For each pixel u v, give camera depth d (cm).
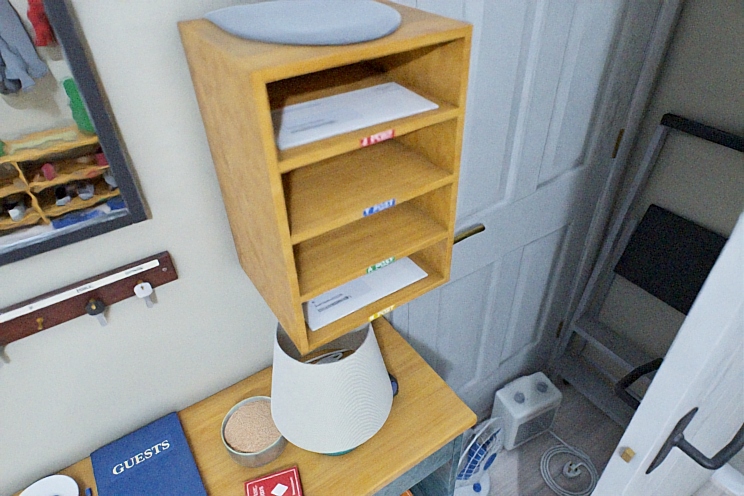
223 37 54.6
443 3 82.6
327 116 60.1
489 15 90.1
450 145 66.4
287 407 76.2
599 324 169.5
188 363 91.5
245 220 69.2
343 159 72.7
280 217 55.0
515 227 133.0
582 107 122.3
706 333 54.4
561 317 185.1
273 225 57.3
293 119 59.7
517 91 106.0
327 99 64.7
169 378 90.8
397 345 108.1
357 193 64.9
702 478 148.8
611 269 164.0
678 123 131.6
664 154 141.1
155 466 85.0
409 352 106.5
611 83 123.7
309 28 53.3
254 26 54.8
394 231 74.6
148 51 61.3
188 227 77.0
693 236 139.8
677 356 58.7
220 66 52.0
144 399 90.0
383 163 71.4
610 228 166.0
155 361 86.9
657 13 118.8
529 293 159.8
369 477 84.7
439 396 97.4
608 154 141.2
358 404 75.3
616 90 126.3
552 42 103.1
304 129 57.2
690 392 60.5
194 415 95.3
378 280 80.0
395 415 94.2
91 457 86.6
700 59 124.4
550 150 124.7
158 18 60.0
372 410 78.2
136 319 80.2
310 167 71.0
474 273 135.2
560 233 151.2
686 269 141.9
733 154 125.9
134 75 61.8
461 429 92.2
